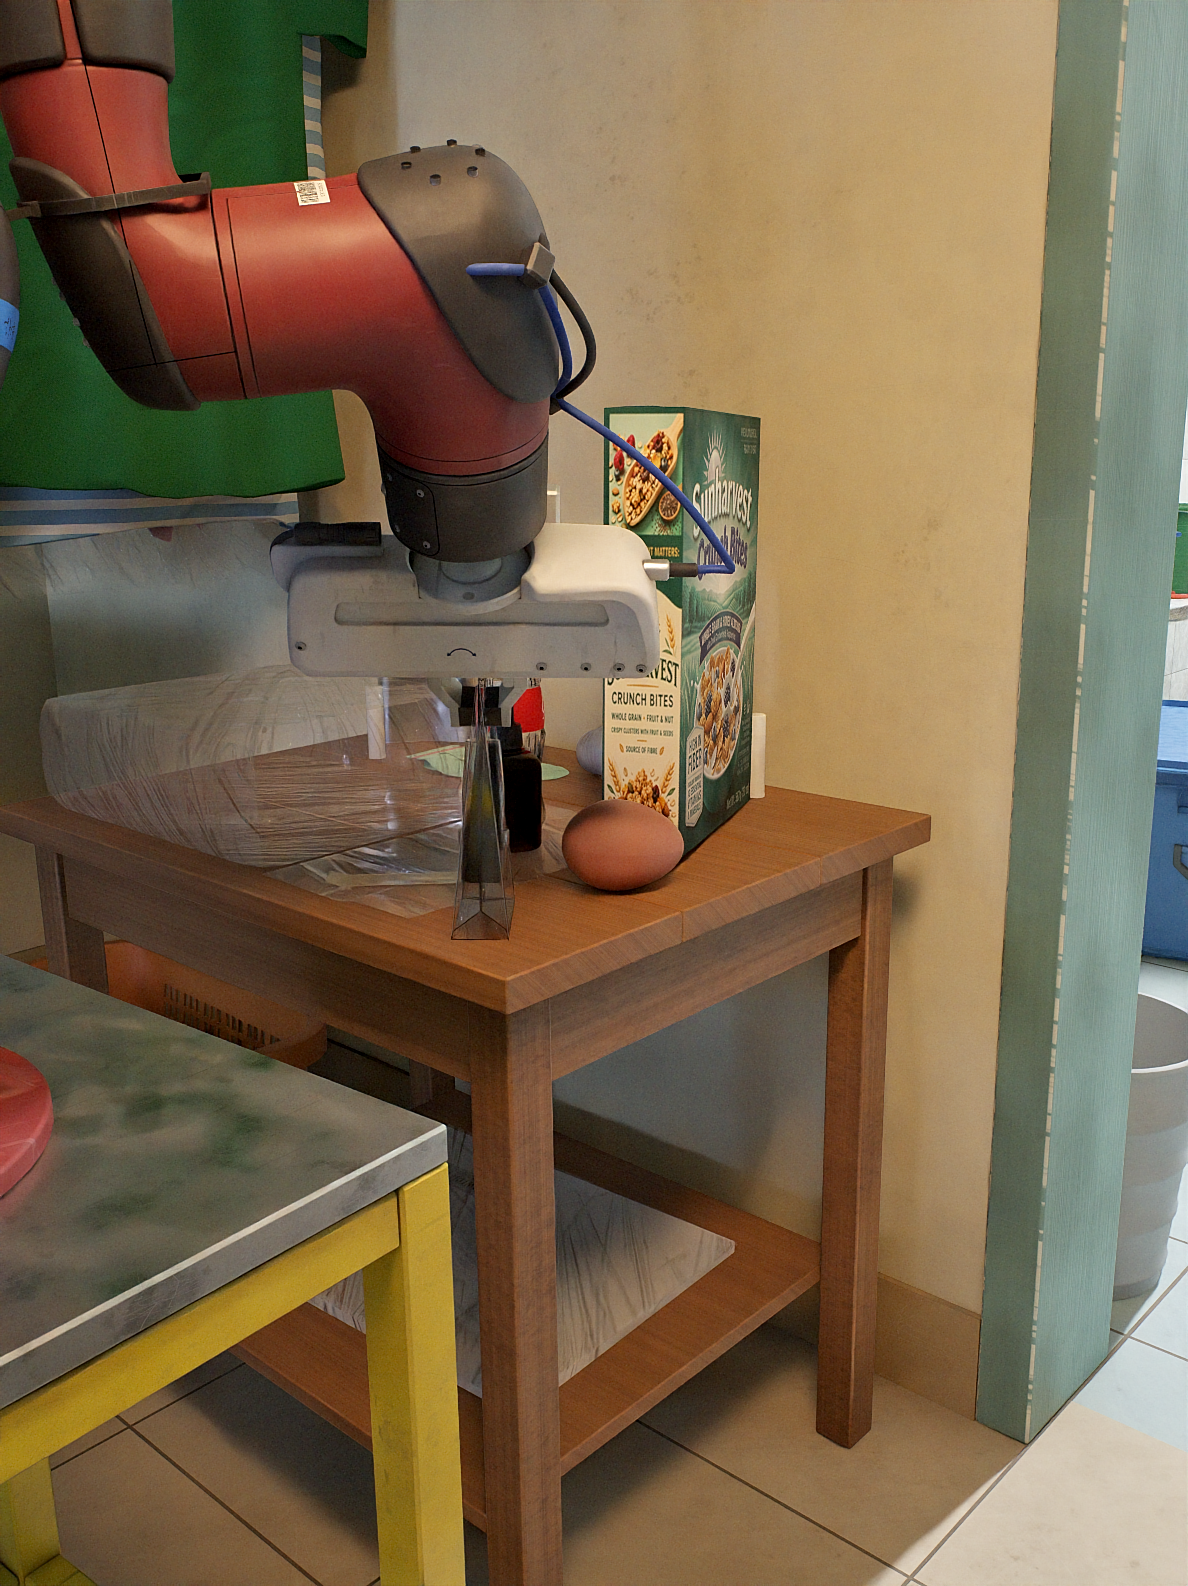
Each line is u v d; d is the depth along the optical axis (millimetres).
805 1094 1318
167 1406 1285
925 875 1188
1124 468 1058
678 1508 1153
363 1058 1773
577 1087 1527
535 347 626
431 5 1376
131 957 1835
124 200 557
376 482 1562
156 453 1309
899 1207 1270
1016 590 1087
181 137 1256
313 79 1436
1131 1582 1073
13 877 2136
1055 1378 1242
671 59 1205
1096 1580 1075
